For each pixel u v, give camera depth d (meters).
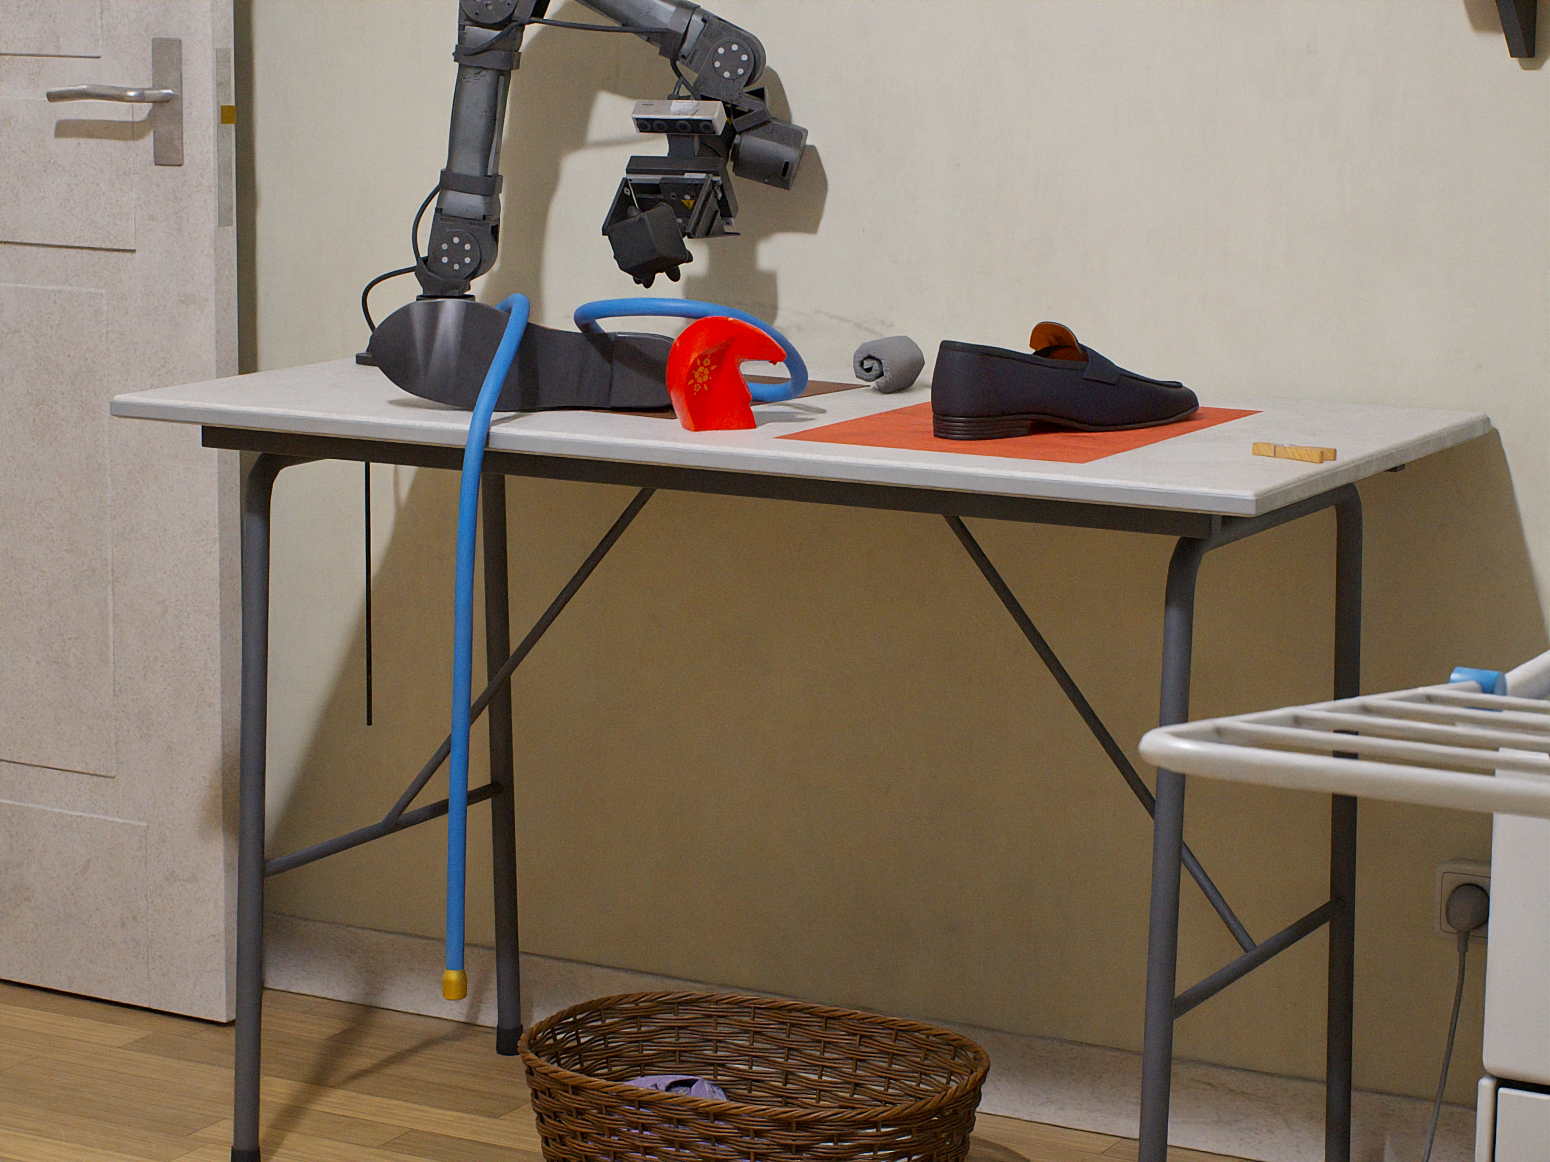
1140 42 3.620
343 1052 4.053
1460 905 3.513
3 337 4.156
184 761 4.105
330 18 4.071
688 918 4.016
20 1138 3.753
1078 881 3.784
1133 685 3.723
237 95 4.145
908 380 3.603
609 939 4.069
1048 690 3.769
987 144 3.714
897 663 3.848
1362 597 3.593
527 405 3.412
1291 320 3.587
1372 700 1.287
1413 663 3.577
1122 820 3.750
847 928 3.922
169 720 4.108
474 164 3.763
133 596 4.118
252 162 4.149
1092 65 3.648
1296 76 3.549
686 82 3.714
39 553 4.173
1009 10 3.682
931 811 3.854
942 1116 3.452
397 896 4.198
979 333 3.749
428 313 3.409
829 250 3.817
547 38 3.942
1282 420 3.413
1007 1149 3.751
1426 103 3.492
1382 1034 3.648
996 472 3.078
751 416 3.312
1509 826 3.203
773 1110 3.395
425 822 4.165
